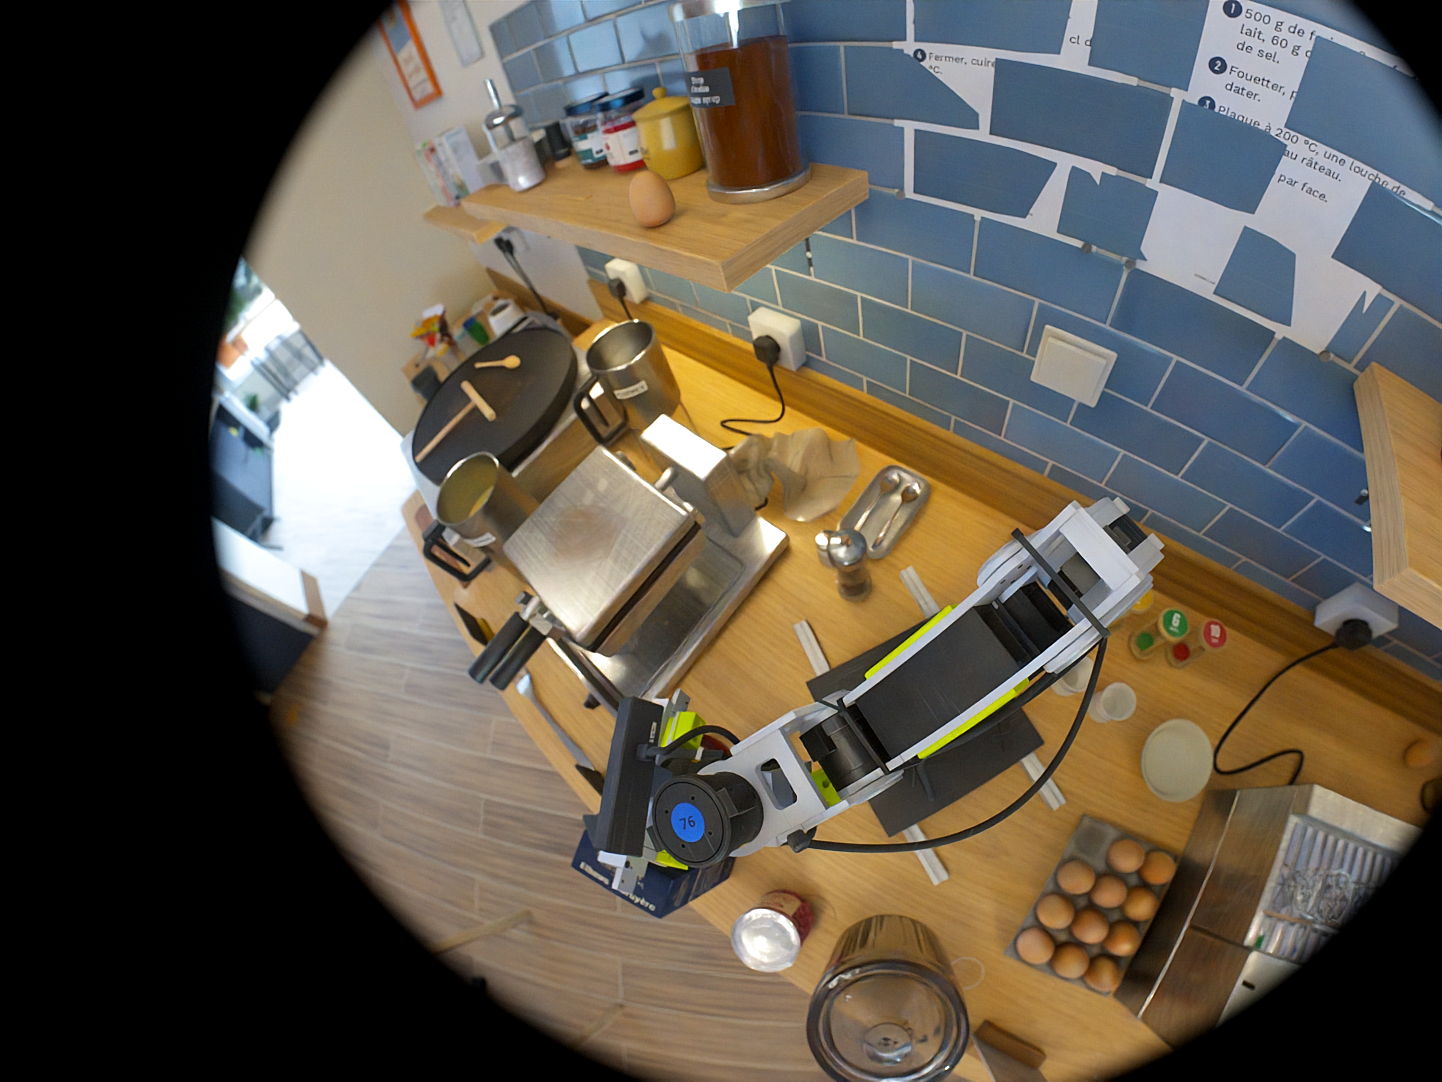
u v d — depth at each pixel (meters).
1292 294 0.290
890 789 0.499
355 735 1.162
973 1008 0.339
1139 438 0.500
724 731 0.335
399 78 0.871
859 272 0.569
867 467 0.814
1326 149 0.203
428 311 1.398
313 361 2.926
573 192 0.504
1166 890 0.399
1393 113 0.155
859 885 0.446
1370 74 0.150
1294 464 0.385
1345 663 0.479
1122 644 0.610
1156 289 0.370
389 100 0.998
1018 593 0.350
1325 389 0.317
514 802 1.129
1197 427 0.439
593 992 0.778
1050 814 0.484
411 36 0.630
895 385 0.694
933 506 0.764
